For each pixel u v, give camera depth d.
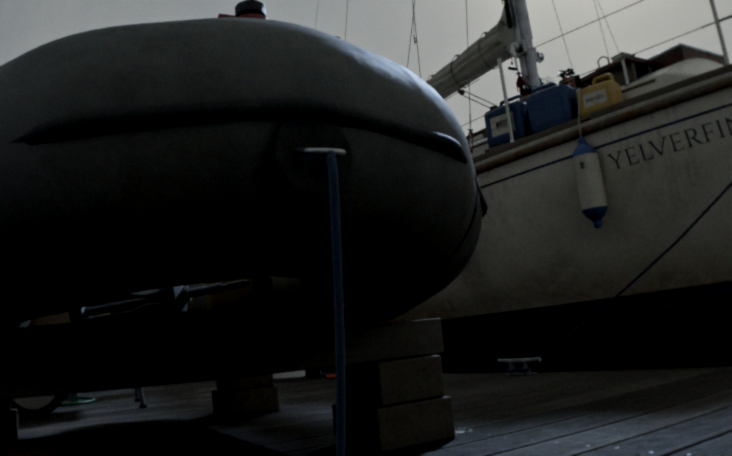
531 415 1.616
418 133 0.841
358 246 0.853
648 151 3.331
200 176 0.706
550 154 3.688
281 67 0.741
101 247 0.722
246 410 2.299
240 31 0.763
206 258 0.769
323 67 0.770
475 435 1.411
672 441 1.066
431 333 1.499
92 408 3.147
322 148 0.684
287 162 0.708
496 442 1.293
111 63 0.707
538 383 2.377
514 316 4.181
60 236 0.709
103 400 3.717
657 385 1.863
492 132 4.107
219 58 0.726
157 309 1.064
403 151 0.831
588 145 3.456
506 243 3.979
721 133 3.099
